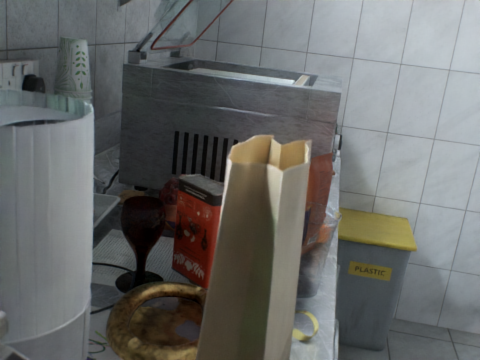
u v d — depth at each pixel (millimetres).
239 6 2341
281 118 1137
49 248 532
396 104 2340
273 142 571
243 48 2387
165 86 1161
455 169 2373
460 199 2405
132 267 887
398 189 2441
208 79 1141
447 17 2212
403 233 2266
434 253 2493
